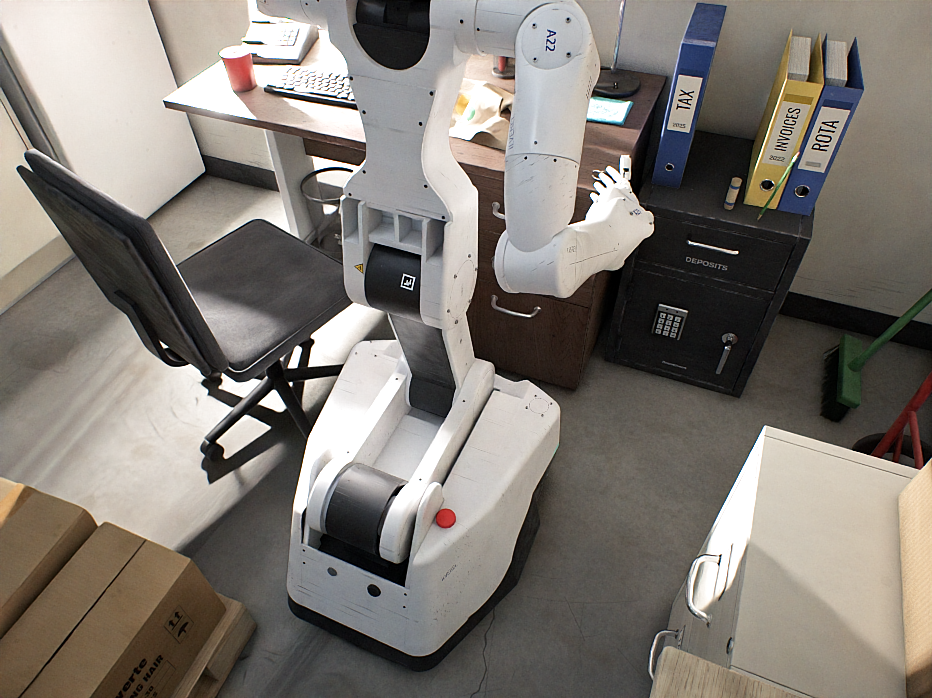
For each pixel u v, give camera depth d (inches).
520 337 76.30
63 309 92.26
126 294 56.87
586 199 60.21
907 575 34.54
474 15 32.94
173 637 51.38
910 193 72.01
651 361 80.72
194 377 83.21
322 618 58.59
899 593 34.70
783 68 61.17
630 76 71.48
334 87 71.11
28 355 86.38
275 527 68.88
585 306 69.13
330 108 69.50
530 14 31.87
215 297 65.80
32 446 76.49
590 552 66.31
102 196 48.21
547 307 71.37
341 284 67.32
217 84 73.81
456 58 35.02
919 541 34.26
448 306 44.71
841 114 57.05
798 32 65.79
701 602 46.40
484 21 32.97
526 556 63.20
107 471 73.97
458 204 41.26
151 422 78.52
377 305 46.68
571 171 31.68
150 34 94.90
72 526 51.72
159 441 76.62
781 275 66.39
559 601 63.01
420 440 59.69
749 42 68.10
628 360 82.24
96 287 95.30
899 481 39.24
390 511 49.37
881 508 38.06
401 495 50.16
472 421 59.43
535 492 66.19
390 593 52.91
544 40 31.63
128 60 92.72
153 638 49.01
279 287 67.30
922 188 71.18
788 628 33.60
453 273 43.76
